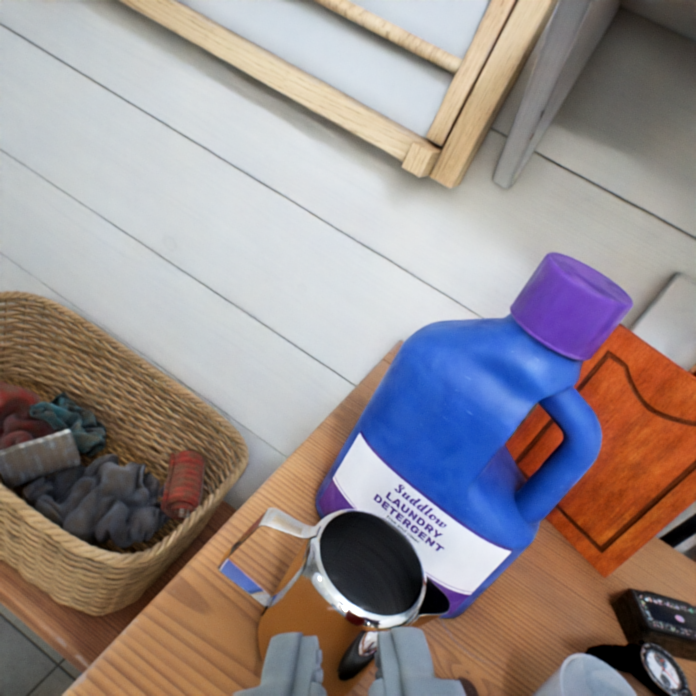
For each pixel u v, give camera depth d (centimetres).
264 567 38.3
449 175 60.0
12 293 92.0
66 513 79.6
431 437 35.0
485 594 44.6
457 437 34.0
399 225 69.1
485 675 38.6
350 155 68.5
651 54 52.6
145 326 94.5
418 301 71.9
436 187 65.5
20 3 81.1
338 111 62.5
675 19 46.3
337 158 69.3
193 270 85.8
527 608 45.2
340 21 62.1
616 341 49.2
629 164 56.6
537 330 31.0
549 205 61.1
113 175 85.6
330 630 28.2
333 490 41.6
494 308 67.8
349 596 37.5
